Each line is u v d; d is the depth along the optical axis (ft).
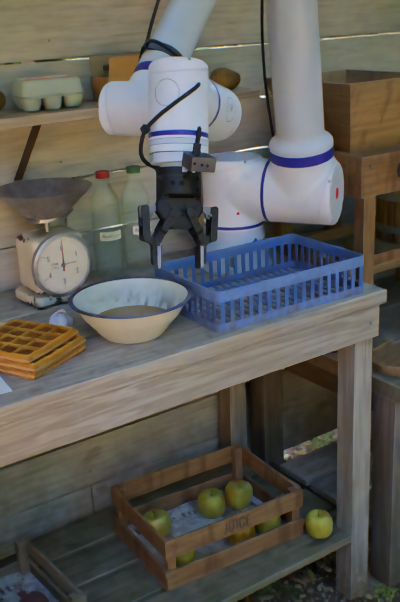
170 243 7.906
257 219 7.145
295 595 7.624
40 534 7.837
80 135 7.117
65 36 6.841
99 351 5.722
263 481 8.177
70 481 7.887
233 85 7.286
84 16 6.893
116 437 8.071
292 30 6.223
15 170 6.861
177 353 5.639
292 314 6.232
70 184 6.814
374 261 7.631
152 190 7.653
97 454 7.990
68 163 7.114
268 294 6.096
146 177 7.585
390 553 7.526
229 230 7.145
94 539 7.406
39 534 7.831
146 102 5.016
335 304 6.397
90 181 6.687
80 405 5.309
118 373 5.398
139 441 8.240
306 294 6.604
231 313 5.954
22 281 6.707
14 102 6.499
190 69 4.538
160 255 4.639
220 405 8.597
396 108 7.343
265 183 6.914
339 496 7.319
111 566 7.040
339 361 6.936
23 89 6.309
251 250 7.028
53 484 7.787
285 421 9.343
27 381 5.312
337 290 6.460
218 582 6.788
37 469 7.650
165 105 4.540
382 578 7.691
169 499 7.689
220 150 7.976
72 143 7.092
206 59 7.657
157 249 4.642
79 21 6.879
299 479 8.431
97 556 7.176
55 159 7.038
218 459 7.869
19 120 6.158
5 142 6.758
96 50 7.023
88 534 7.480
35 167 6.954
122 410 5.504
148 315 5.543
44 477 7.713
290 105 6.514
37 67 6.769
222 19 7.653
